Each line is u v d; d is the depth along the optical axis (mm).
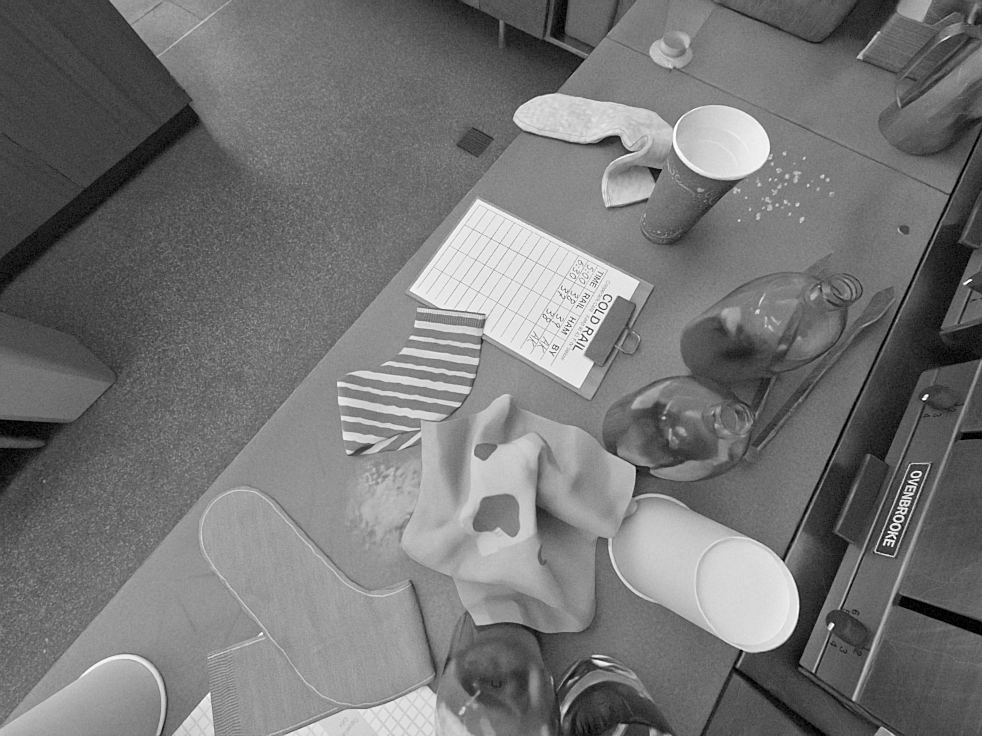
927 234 384
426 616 296
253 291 1367
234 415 1238
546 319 360
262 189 1497
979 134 421
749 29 472
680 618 292
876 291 367
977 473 241
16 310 1366
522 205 404
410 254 1398
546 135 425
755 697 254
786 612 200
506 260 379
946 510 244
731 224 392
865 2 482
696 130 313
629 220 396
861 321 346
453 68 1664
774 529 308
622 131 400
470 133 1557
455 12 1766
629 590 298
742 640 197
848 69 450
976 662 191
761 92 442
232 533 314
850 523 284
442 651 289
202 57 1717
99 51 1220
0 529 1152
